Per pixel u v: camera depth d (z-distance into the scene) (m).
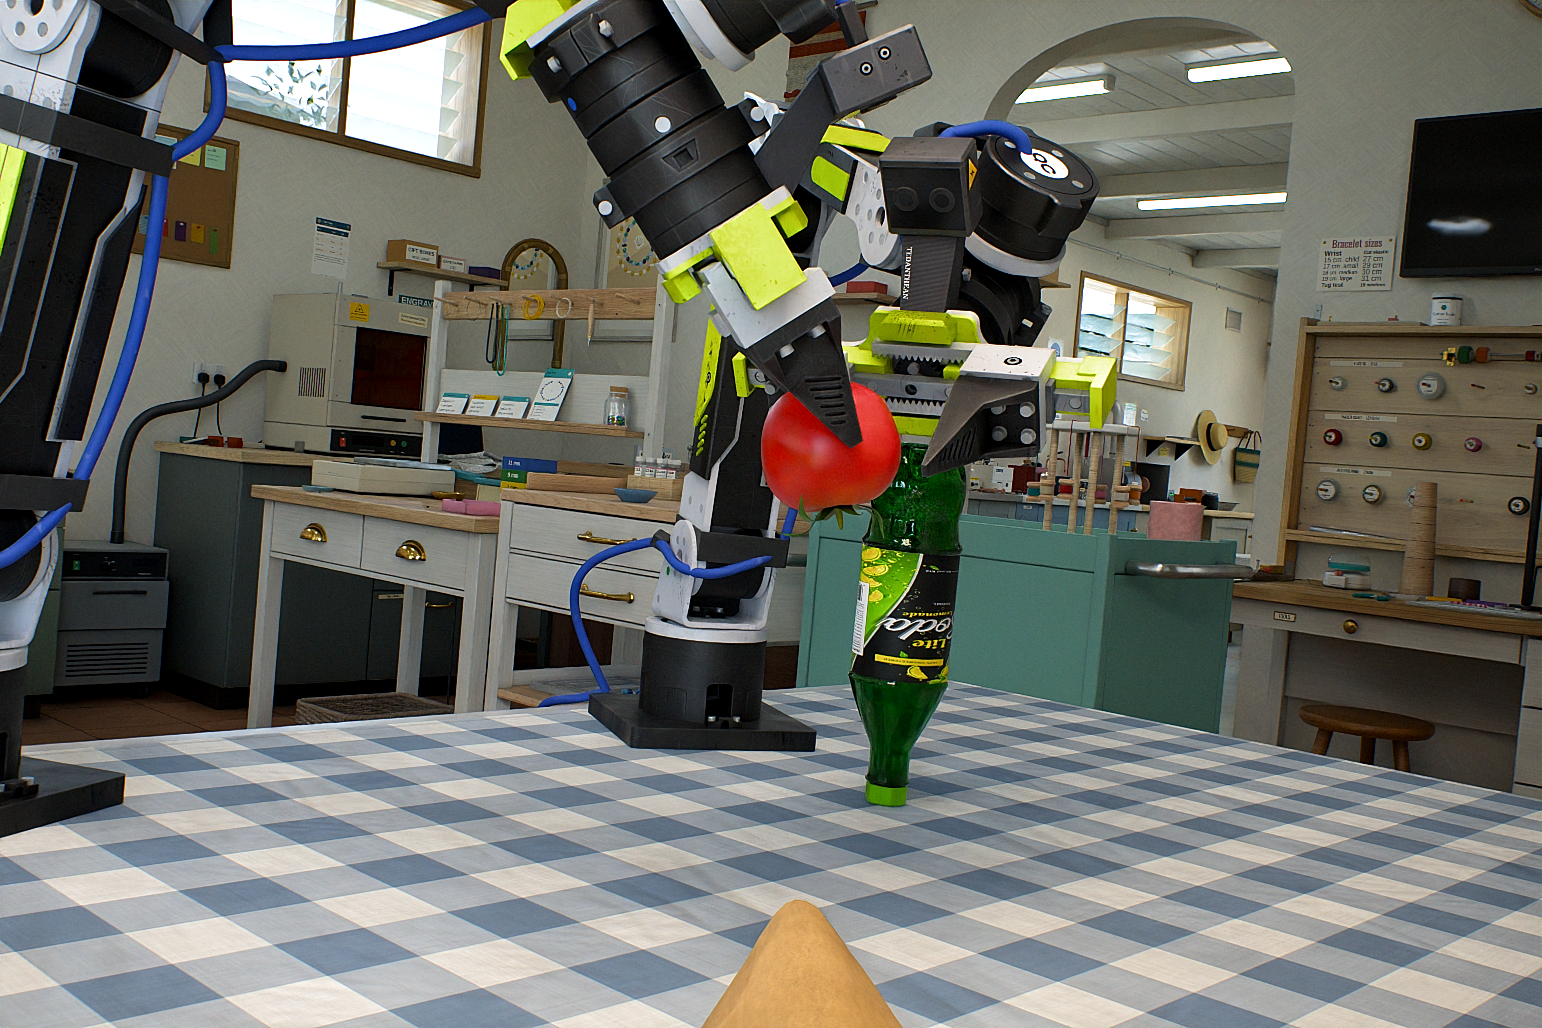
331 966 0.586
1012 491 8.959
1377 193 4.186
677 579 1.119
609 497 2.976
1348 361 4.201
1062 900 0.771
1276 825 0.997
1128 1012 0.613
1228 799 1.070
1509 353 3.914
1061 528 2.555
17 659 0.752
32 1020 0.511
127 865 0.692
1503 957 0.738
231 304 5.405
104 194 0.723
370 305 5.222
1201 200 8.560
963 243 0.736
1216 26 4.634
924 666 0.930
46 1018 0.513
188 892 0.661
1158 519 2.322
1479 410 3.959
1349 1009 0.641
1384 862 0.918
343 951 0.604
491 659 2.986
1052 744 1.234
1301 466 4.272
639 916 0.683
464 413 3.856
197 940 0.602
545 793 0.906
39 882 0.657
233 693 4.933
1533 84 3.920
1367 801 1.108
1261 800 1.077
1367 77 4.218
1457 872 0.908
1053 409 0.702
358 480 3.564
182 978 0.560
